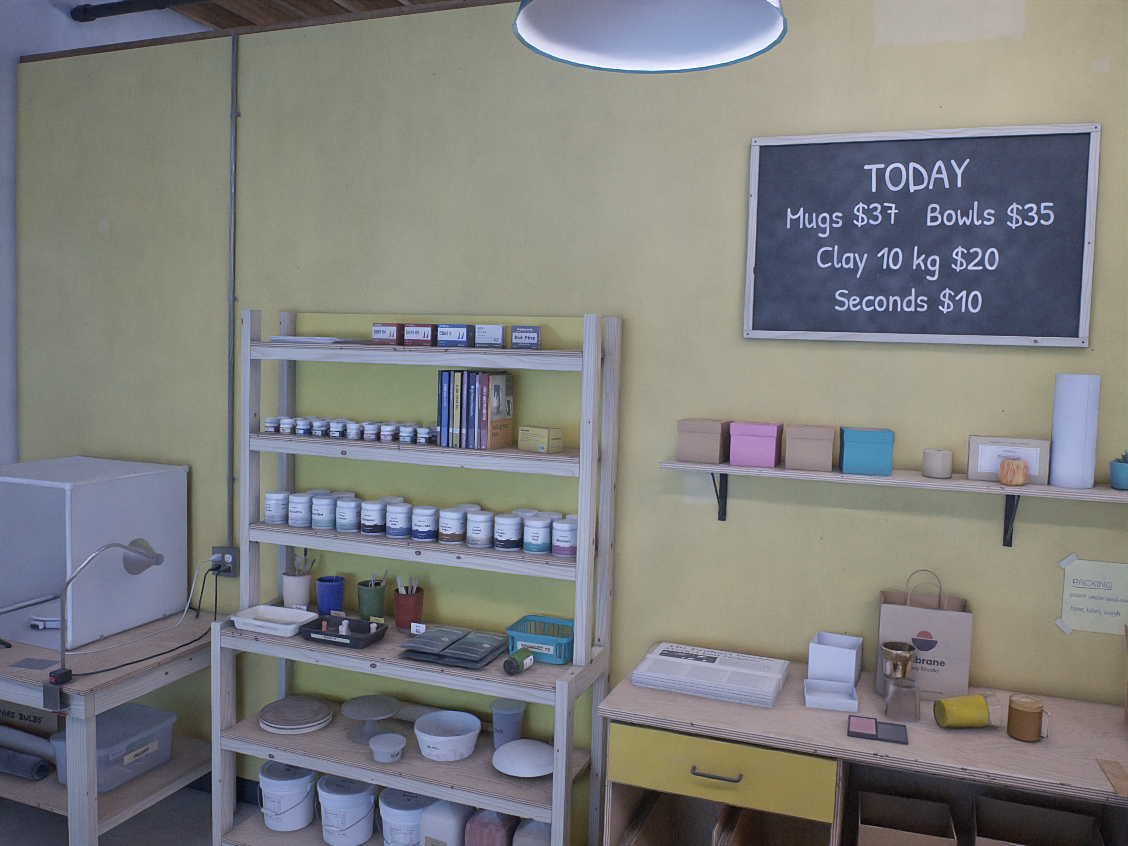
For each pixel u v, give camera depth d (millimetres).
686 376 2904
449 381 2930
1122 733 2318
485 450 2866
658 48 1153
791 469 2616
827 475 2531
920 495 2677
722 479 2873
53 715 3460
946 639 2496
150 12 4516
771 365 2809
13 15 3821
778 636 2845
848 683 2556
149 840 3310
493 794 2752
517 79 3051
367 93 3254
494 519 3149
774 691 2465
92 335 3773
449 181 3159
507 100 3067
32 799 3023
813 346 2762
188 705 3697
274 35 3380
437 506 3224
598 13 1123
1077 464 2378
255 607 3216
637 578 2996
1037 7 2499
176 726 3727
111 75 3666
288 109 3375
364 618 3188
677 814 2977
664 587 2966
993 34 2542
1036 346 2548
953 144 2585
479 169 3117
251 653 3569
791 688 2592
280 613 3210
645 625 2995
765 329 2799
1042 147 2506
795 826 2844
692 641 2943
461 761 2953
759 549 2851
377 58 3232
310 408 3390
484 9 3079
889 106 2649
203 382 3580
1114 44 2439
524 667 2756
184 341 3603
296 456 3424
